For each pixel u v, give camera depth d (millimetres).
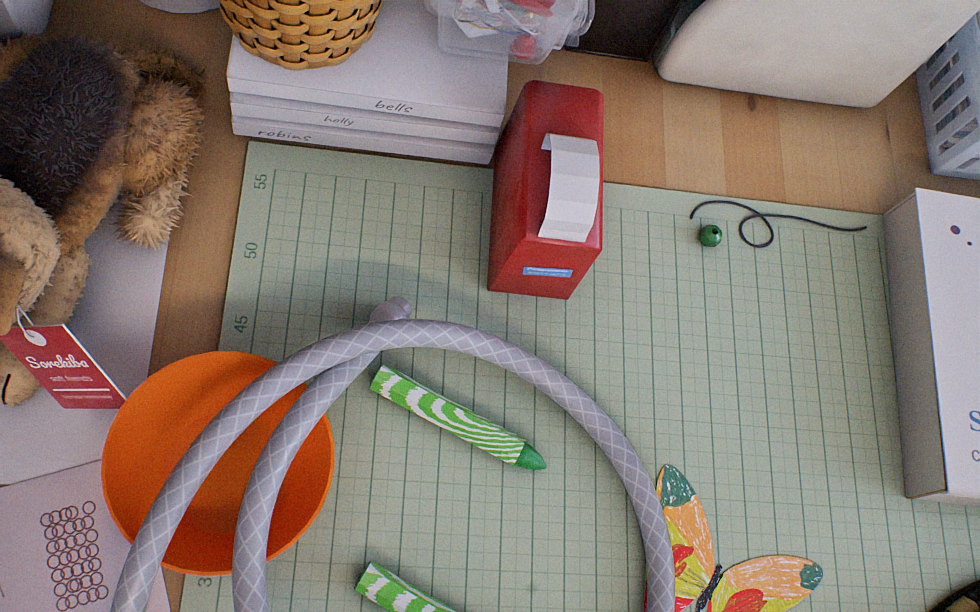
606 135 679
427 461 567
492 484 570
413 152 633
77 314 560
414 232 619
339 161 627
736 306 646
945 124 726
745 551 586
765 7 614
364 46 591
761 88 703
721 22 630
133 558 462
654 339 625
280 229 602
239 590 460
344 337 518
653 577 554
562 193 518
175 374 518
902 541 608
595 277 633
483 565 552
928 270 632
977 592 593
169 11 643
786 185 694
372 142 622
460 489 565
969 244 649
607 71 700
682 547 578
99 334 559
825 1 606
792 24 630
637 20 661
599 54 701
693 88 710
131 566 461
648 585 556
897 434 635
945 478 583
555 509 572
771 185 692
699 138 694
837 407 634
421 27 605
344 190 620
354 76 582
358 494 552
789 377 635
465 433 565
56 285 531
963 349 614
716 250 659
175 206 578
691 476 596
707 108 705
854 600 588
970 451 587
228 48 644
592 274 634
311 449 536
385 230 616
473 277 616
